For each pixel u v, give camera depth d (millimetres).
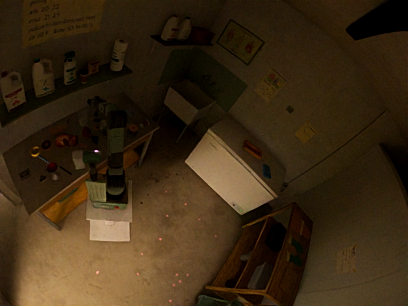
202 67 2574
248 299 1467
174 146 2993
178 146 3032
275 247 1989
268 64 2010
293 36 1611
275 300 1123
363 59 919
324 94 1771
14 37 480
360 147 1744
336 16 680
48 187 1032
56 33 732
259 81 2216
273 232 1987
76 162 1141
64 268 1363
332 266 1135
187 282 1892
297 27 1513
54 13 599
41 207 949
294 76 1897
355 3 339
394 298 306
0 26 325
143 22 1269
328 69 1576
